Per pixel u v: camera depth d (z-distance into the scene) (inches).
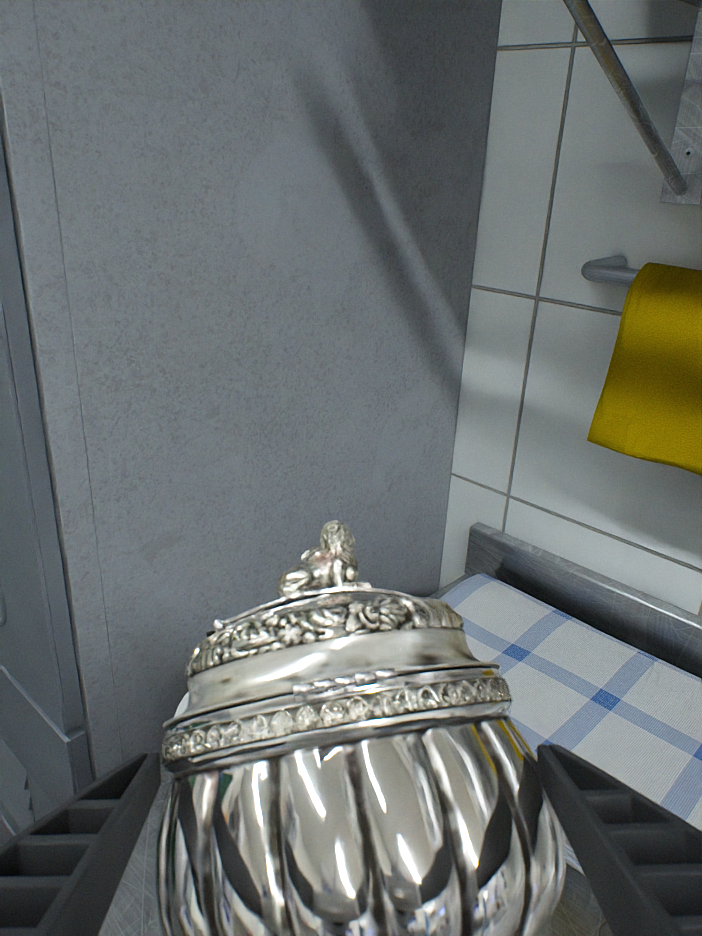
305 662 5.93
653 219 22.82
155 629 21.93
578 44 22.96
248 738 5.62
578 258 24.85
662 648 25.83
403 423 27.64
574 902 18.10
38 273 16.14
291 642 6.01
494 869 5.26
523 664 24.63
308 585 7.14
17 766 25.61
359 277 23.45
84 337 17.39
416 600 6.49
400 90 22.17
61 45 15.02
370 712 5.59
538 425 27.72
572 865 18.87
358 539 27.92
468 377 29.37
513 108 25.00
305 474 24.57
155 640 22.07
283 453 23.49
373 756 5.46
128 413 18.91
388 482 28.15
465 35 23.44
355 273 23.26
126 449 19.21
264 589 24.92
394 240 24.08
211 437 21.15
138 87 16.43
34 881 4.39
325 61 19.86
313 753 5.50
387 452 27.50
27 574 19.30
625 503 26.11
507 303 27.22
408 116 22.75
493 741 5.93
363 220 22.78
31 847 4.84
